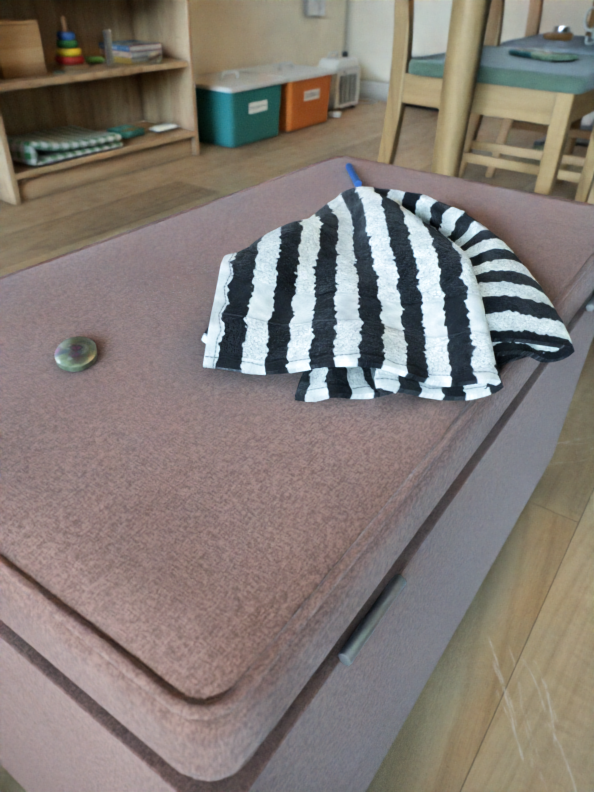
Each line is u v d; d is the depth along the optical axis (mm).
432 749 589
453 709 621
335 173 776
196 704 222
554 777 571
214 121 2461
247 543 279
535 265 550
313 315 398
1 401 358
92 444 330
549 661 667
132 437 335
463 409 377
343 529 290
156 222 631
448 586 510
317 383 371
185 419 349
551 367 565
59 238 1637
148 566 267
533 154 1774
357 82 3202
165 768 262
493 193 724
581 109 1266
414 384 369
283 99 2676
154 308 455
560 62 1288
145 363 393
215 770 235
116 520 287
